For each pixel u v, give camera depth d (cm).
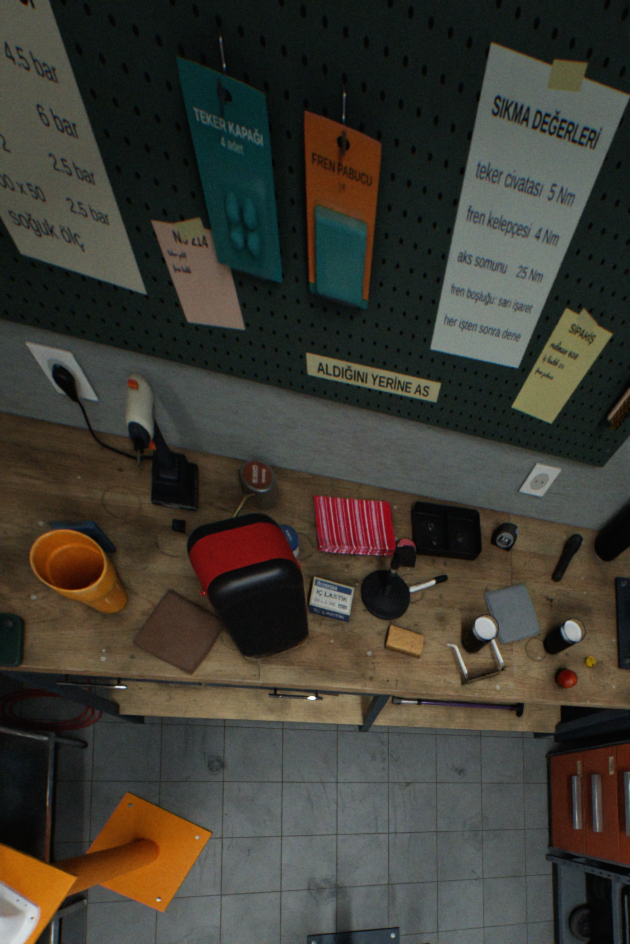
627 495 100.2
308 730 175.2
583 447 84.2
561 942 188.6
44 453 79.0
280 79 40.8
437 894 186.4
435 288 57.6
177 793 160.5
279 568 58.4
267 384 71.0
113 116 42.9
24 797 129.1
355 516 93.7
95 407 77.0
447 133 44.1
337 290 55.0
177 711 144.2
